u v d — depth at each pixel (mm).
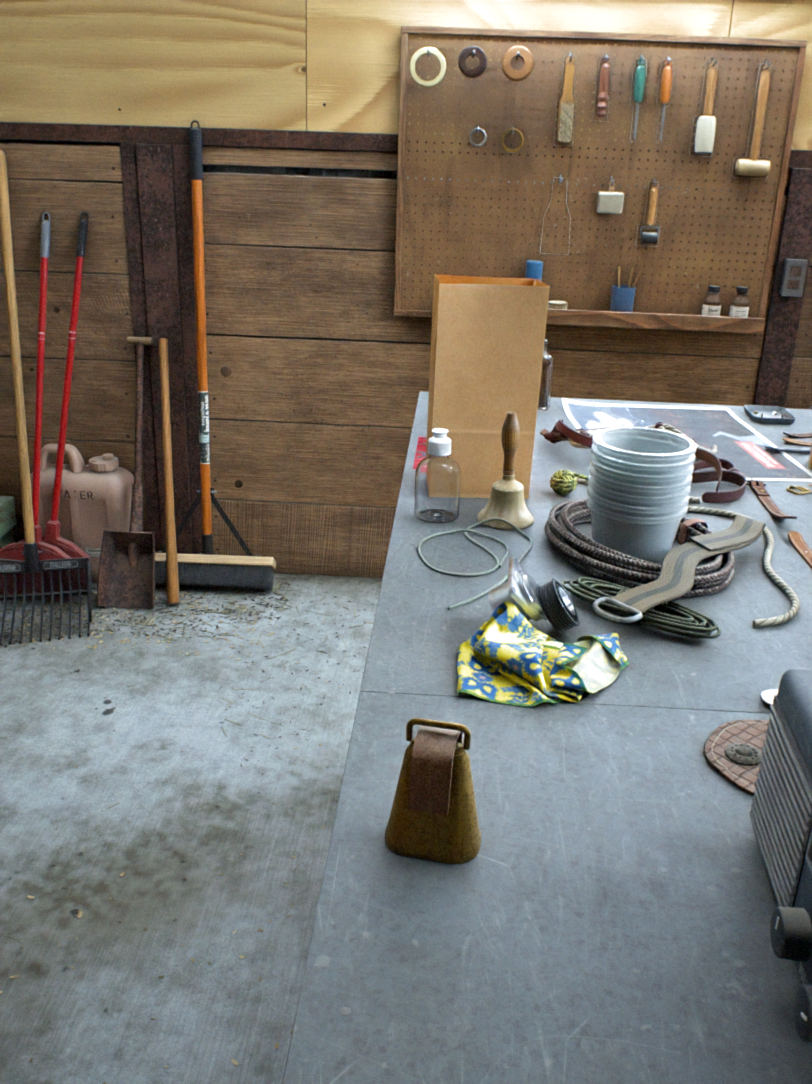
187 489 3437
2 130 3029
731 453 1788
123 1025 1741
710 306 3034
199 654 2988
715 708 976
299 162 3030
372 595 3411
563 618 1080
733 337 3160
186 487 3435
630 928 698
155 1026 1742
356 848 767
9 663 2898
